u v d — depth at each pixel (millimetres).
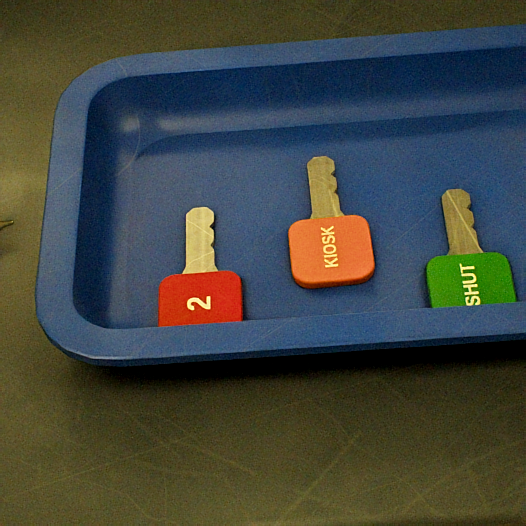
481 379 403
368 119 471
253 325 394
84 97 462
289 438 394
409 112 471
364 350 390
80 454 396
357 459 388
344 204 446
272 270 430
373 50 466
